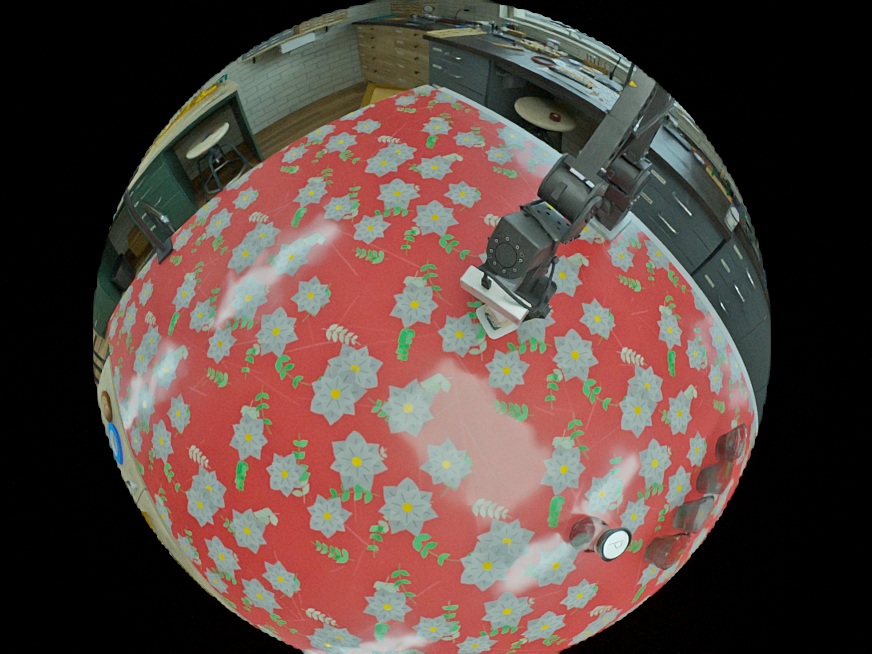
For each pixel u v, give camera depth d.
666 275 0.608
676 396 0.515
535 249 0.355
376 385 0.527
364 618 0.384
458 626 0.380
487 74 1.216
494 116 0.786
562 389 0.525
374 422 0.507
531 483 0.473
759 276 0.700
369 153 0.715
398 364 0.539
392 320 0.565
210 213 0.667
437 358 0.543
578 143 1.820
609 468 0.476
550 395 0.522
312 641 0.342
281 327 0.560
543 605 0.390
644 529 0.428
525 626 0.372
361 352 0.546
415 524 0.452
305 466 0.480
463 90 1.430
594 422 0.505
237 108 1.434
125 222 1.532
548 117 1.320
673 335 0.559
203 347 0.546
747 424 0.474
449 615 0.391
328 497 0.464
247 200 0.674
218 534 0.421
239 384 0.523
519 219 0.374
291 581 0.403
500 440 0.498
